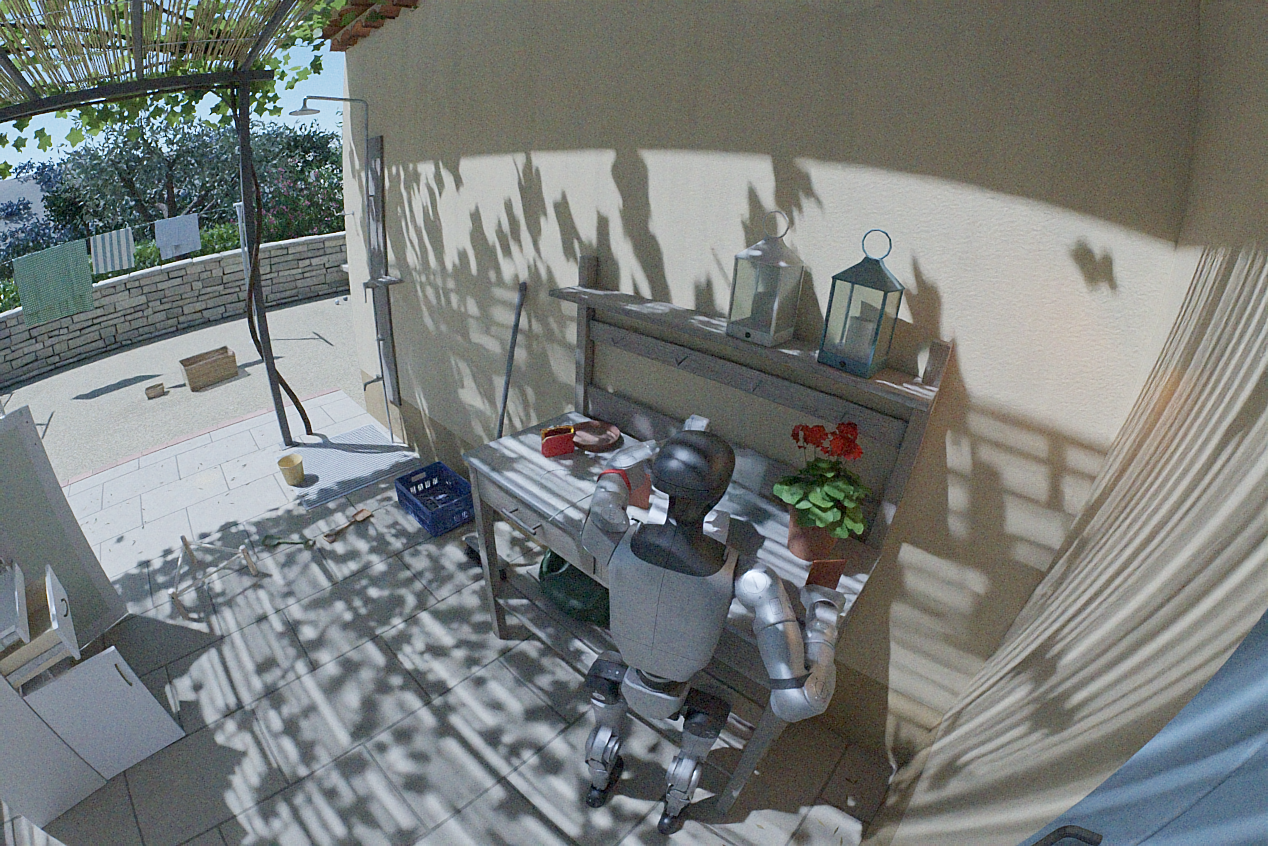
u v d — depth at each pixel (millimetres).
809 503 1080
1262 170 277
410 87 1991
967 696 1105
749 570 750
